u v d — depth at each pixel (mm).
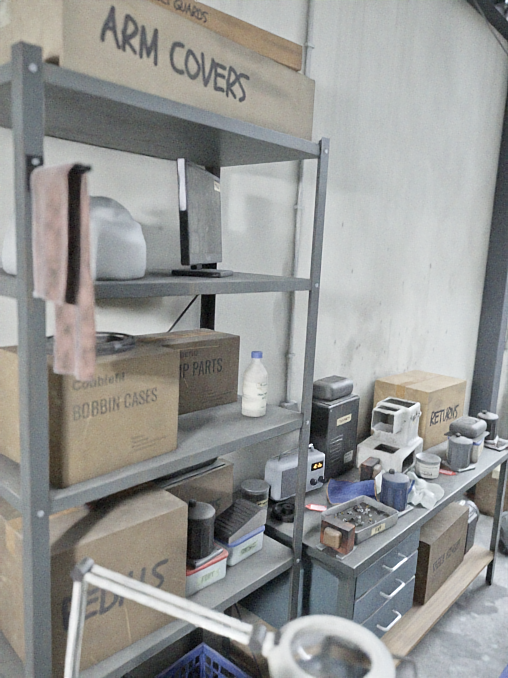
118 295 1031
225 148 1388
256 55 1247
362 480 2197
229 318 1944
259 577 1512
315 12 2045
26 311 899
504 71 3496
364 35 2300
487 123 3416
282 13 1915
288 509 1885
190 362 1513
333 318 2444
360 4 2246
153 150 1473
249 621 2309
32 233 887
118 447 1127
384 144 2547
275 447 2263
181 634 1304
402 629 2256
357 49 2277
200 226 1338
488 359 3807
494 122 3498
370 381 2785
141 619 1245
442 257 3213
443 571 2560
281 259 2111
